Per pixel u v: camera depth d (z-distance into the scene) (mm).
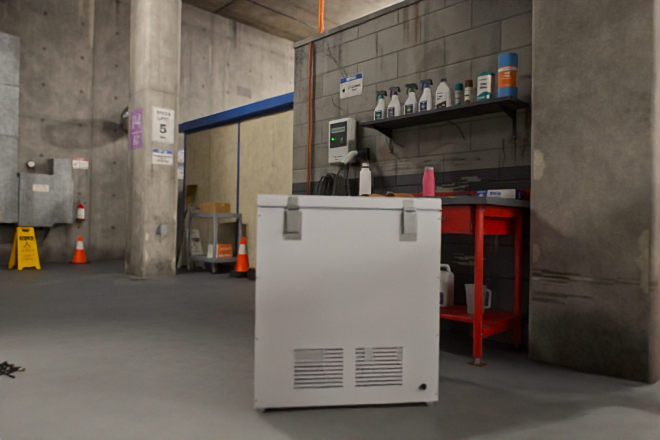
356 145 3900
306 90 4343
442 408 1907
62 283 5491
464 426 1737
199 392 2043
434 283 1932
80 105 8610
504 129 3012
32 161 8051
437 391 1932
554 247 2564
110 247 8996
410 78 3530
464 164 3207
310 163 4289
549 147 2591
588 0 2461
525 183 2912
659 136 2280
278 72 11782
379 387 1897
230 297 4672
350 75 3960
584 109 2468
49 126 8261
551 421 1792
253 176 7025
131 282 5690
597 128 2423
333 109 4094
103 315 3673
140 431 1651
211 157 7860
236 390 2076
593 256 2427
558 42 2565
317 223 1865
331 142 3957
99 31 8829
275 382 1838
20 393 1989
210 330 3226
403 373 1912
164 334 3088
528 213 2896
